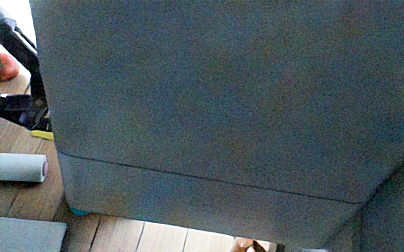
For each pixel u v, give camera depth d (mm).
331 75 384
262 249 950
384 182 504
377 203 537
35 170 953
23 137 1045
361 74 379
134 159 531
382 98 397
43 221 939
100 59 408
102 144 516
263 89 409
